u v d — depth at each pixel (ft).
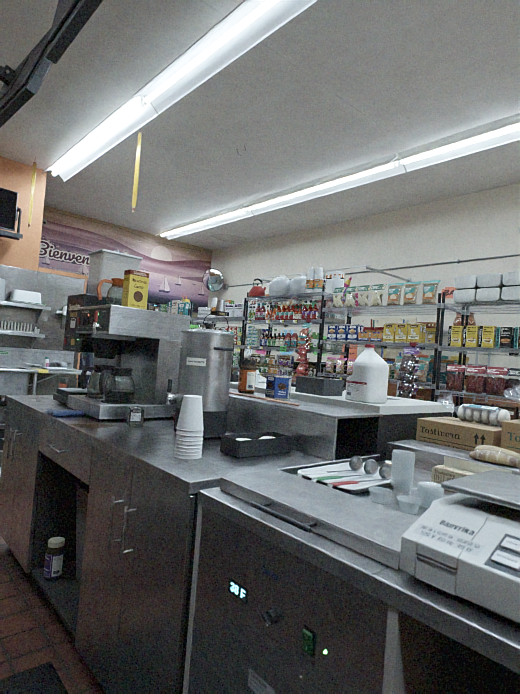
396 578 2.526
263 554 3.231
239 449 5.033
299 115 13.231
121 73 11.900
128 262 8.983
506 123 12.374
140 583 4.528
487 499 2.580
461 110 12.356
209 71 10.931
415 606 2.340
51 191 21.677
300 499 3.456
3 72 7.989
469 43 9.848
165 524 4.263
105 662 4.962
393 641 2.430
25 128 15.437
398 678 2.452
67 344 8.419
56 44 5.915
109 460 5.283
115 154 16.923
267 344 16.830
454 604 2.295
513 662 1.989
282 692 3.000
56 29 5.839
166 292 28.955
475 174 16.216
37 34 10.665
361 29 9.679
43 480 7.351
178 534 4.087
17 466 8.106
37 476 7.322
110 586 5.014
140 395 7.647
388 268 20.440
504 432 5.287
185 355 6.104
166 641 4.099
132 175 18.843
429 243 19.113
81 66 11.744
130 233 27.214
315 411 5.553
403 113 12.712
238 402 6.638
